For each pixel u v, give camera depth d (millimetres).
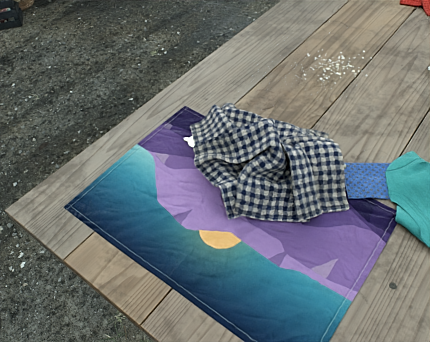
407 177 712
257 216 676
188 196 731
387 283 603
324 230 669
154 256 652
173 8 2816
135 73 2310
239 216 691
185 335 566
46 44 2571
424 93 896
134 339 1307
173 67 2332
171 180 758
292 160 661
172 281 621
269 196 675
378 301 586
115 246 668
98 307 1385
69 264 650
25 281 1464
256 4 2799
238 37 1090
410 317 568
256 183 674
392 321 566
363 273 615
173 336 566
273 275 619
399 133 815
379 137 810
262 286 608
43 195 750
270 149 667
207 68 999
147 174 771
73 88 2241
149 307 596
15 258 1530
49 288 1441
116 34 2614
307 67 982
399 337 551
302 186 665
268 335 560
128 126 868
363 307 581
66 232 692
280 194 683
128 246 666
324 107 880
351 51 1020
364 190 715
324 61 996
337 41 1054
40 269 1494
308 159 689
